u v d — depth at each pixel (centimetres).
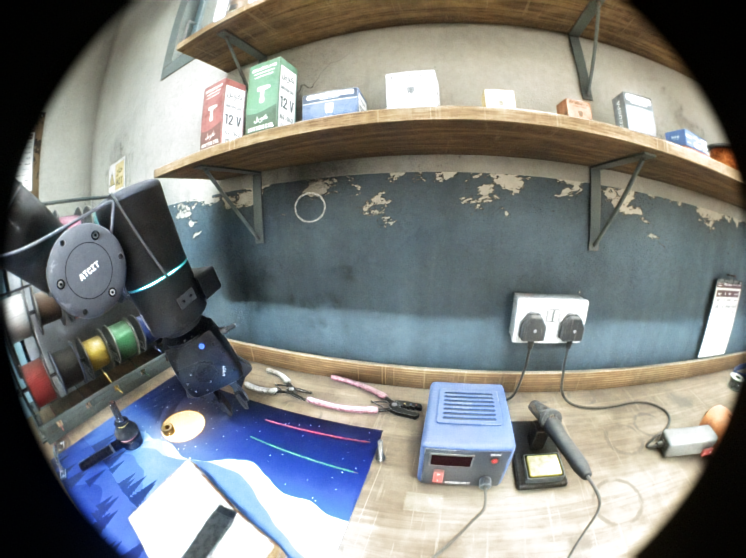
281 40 41.5
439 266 50.8
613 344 44.8
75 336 43.8
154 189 24.3
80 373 34.6
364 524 25.4
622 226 39.4
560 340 43.7
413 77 32.2
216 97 39.1
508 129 27.4
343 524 25.3
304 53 45.5
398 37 40.7
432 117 26.7
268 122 38.3
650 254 38.5
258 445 38.1
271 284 60.7
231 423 42.4
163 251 26.0
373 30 41.2
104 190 74.2
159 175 38.2
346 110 35.4
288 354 61.5
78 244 16.0
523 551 18.4
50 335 35.6
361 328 57.7
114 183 70.5
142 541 13.4
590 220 40.8
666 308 39.2
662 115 29.6
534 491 26.9
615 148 24.8
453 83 41.4
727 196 23.2
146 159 63.4
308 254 56.6
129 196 21.2
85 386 40.9
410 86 32.7
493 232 46.8
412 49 41.0
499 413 32.9
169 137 59.1
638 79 29.2
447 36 38.5
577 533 18.1
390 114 27.6
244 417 44.6
